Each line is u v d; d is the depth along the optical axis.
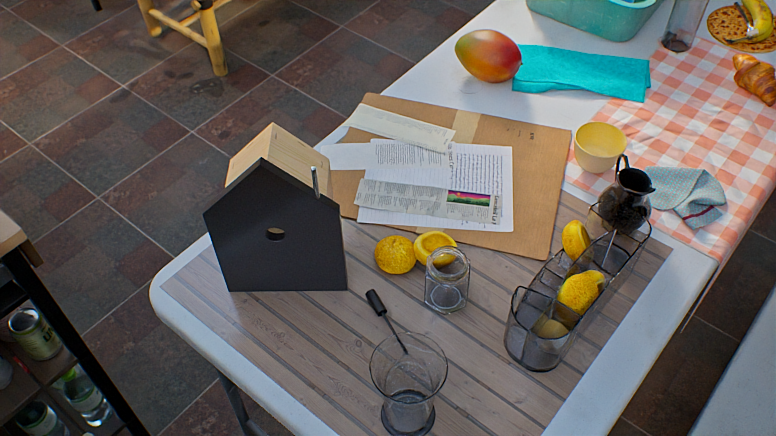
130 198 2.303
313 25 2.890
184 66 2.735
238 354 1.102
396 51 2.771
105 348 1.952
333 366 1.084
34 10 2.990
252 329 1.128
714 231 1.239
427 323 1.129
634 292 1.160
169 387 1.873
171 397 1.855
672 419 1.792
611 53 1.563
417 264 1.203
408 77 1.523
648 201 1.197
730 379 1.385
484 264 1.201
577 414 1.030
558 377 1.065
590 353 1.090
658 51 1.561
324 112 2.552
